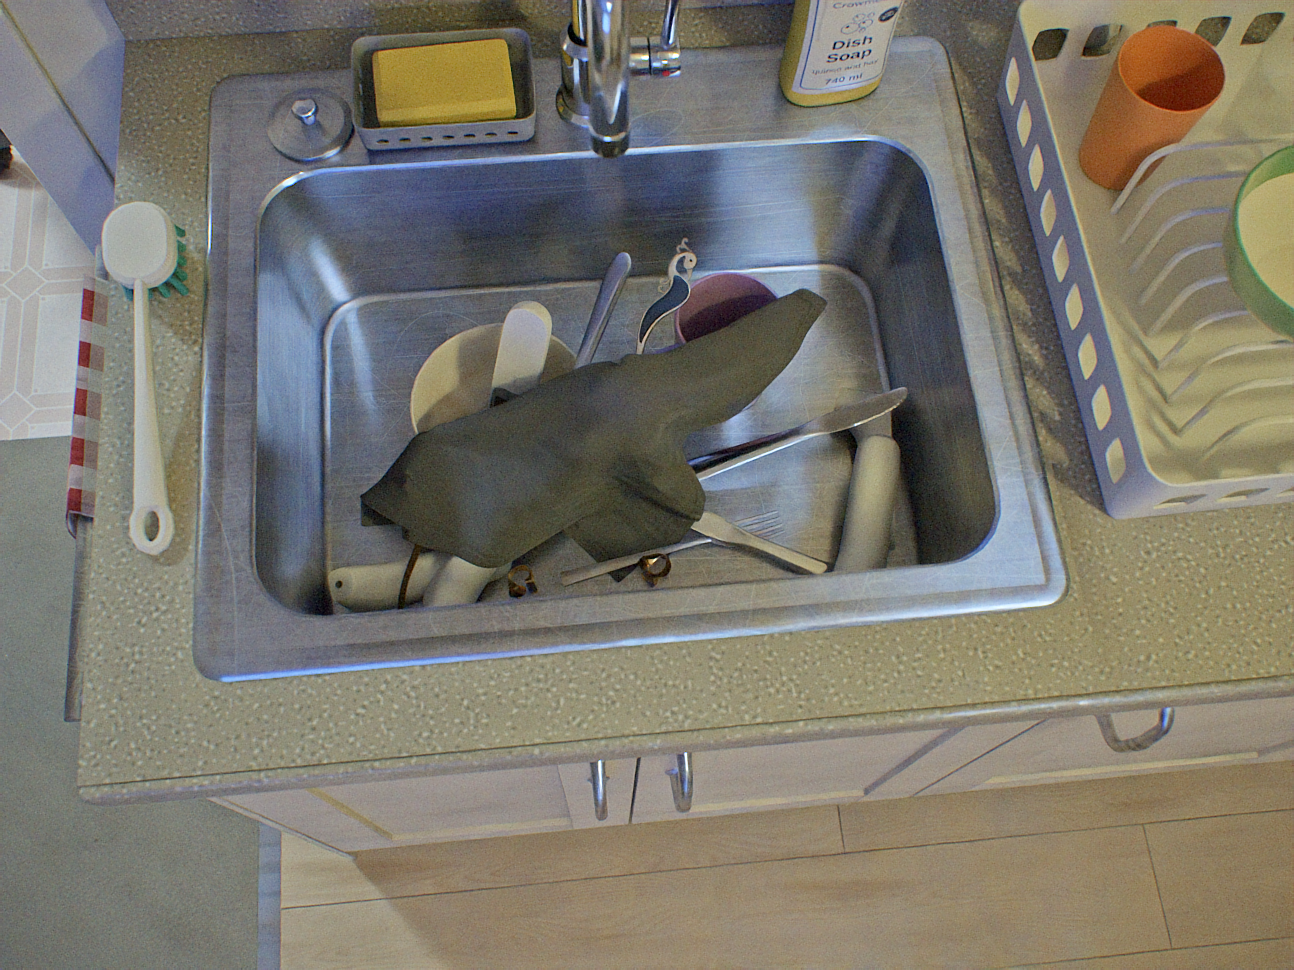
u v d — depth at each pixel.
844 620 0.854
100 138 1.158
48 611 1.772
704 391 0.964
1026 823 1.701
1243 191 0.818
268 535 0.899
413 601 1.023
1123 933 1.653
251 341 0.920
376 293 1.128
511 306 1.132
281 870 1.654
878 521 1.010
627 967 1.622
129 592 0.851
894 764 1.353
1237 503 0.873
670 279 0.995
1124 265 0.963
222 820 1.675
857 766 1.339
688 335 1.087
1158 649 0.856
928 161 0.994
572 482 0.969
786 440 1.063
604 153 0.739
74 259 1.979
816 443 1.091
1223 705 1.185
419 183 0.999
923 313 1.017
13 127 1.116
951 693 0.841
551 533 1.015
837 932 1.644
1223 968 1.641
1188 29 0.980
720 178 1.031
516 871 1.661
